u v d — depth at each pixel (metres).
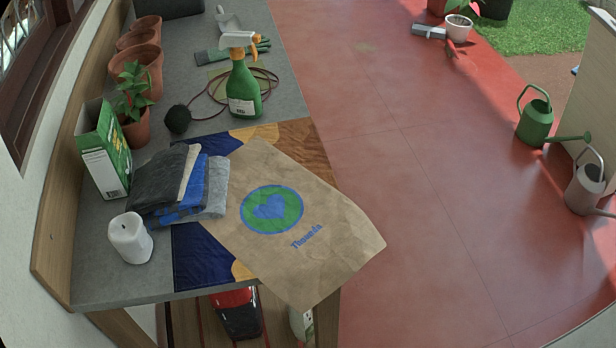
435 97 2.387
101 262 0.736
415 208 1.837
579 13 3.508
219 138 0.966
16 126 0.642
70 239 0.753
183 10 1.409
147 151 0.944
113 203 0.837
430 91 2.427
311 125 0.991
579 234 1.701
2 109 0.628
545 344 1.358
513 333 1.410
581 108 1.876
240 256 0.748
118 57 1.021
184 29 1.363
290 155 0.924
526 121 2.049
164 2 1.363
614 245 1.637
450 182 1.937
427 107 2.322
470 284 1.570
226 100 1.068
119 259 0.742
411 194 1.892
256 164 0.905
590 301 1.456
